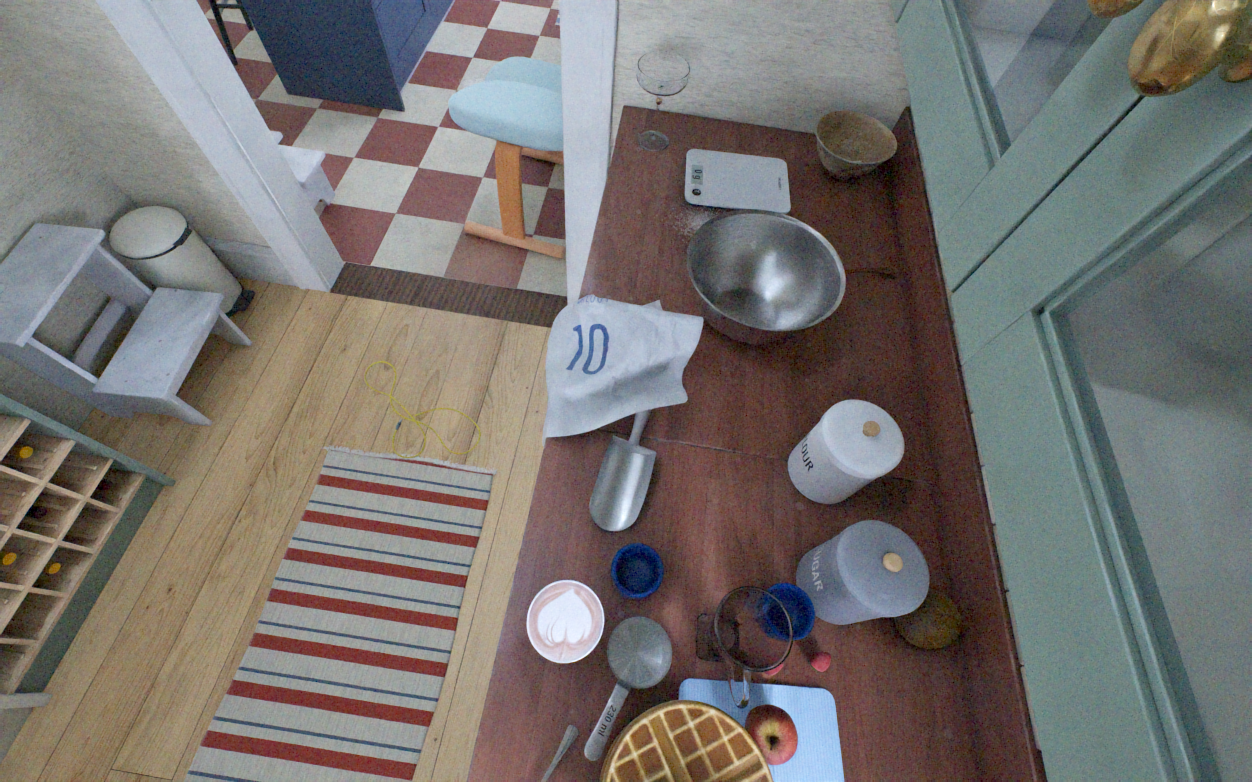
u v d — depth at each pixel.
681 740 0.541
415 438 1.782
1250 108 0.172
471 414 1.837
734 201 1.066
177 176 1.652
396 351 1.939
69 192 1.590
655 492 0.784
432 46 2.864
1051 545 0.221
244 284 2.043
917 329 0.942
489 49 2.882
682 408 0.854
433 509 1.667
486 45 2.899
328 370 1.886
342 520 1.634
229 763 1.332
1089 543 0.204
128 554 1.557
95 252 1.518
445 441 1.783
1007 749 0.605
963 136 0.336
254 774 1.325
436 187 2.355
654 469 0.801
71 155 1.579
